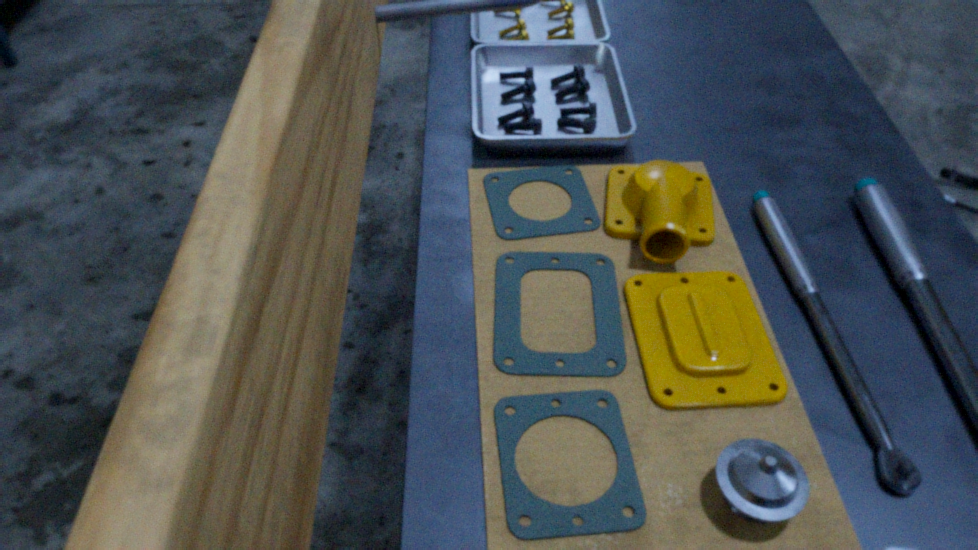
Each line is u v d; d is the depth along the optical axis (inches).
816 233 34.20
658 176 33.64
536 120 38.81
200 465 4.61
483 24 47.70
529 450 26.19
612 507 24.57
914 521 24.50
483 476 25.66
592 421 26.88
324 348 8.44
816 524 24.27
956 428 26.97
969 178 89.23
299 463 7.16
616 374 28.37
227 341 5.15
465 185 36.65
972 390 26.98
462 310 30.96
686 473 25.56
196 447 4.55
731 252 33.12
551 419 27.08
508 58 43.87
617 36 46.92
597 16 46.85
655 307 30.38
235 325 5.33
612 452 26.13
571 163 37.87
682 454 26.07
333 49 9.32
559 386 28.09
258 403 5.85
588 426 26.87
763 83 43.08
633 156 38.26
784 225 33.10
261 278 6.00
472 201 35.57
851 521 24.50
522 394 27.84
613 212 34.29
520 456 26.02
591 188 36.24
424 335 30.03
